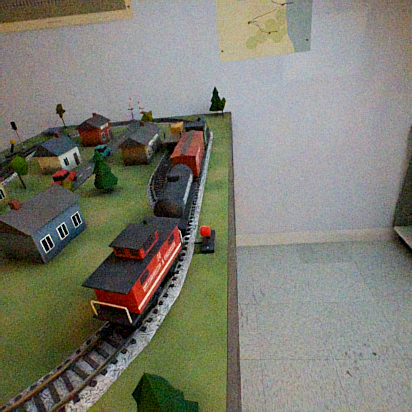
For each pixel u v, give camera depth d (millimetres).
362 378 1130
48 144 884
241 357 1255
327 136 1551
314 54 1360
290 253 1826
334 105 1469
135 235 363
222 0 1272
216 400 287
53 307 418
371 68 1376
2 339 377
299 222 1837
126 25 1343
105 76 1461
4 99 1549
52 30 1371
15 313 415
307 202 1761
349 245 1837
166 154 939
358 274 1612
